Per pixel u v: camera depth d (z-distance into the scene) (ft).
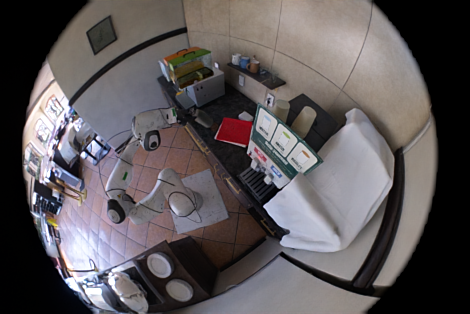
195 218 2.673
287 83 2.903
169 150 7.209
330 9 0.683
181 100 4.488
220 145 3.655
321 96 2.305
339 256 1.041
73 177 4.912
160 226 5.217
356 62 1.114
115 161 6.869
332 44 1.287
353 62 1.171
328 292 0.553
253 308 1.053
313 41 1.569
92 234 4.147
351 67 1.277
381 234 0.545
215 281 3.200
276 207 2.048
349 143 1.110
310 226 1.282
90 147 7.431
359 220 0.876
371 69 0.908
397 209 0.484
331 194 1.155
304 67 2.200
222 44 3.716
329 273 0.896
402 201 0.445
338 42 1.149
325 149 1.325
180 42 4.982
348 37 0.890
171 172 1.912
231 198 5.954
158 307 1.519
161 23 3.430
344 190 1.092
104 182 6.101
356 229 0.853
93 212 4.964
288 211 1.648
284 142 1.329
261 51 2.814
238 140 3.631
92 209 5.050
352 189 1.049
